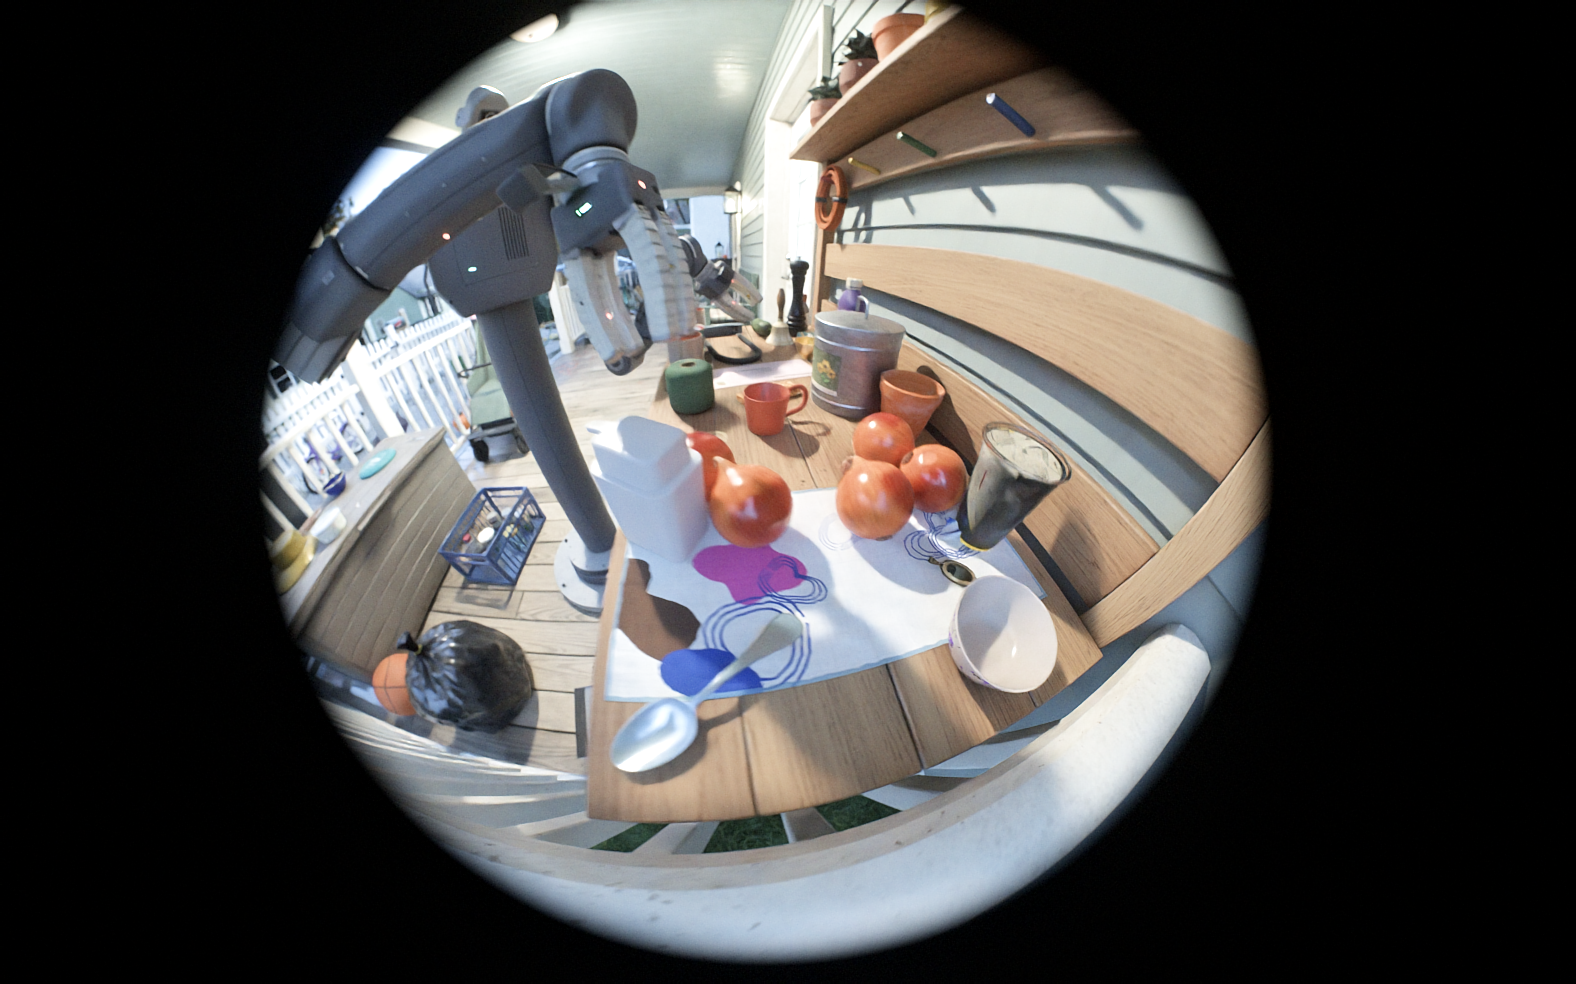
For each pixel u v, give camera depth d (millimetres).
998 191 266
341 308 97
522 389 630
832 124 406
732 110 1699
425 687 414
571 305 3623
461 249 355
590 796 117
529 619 940
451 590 957
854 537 305
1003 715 155
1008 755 188
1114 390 182
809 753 154
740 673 200
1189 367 106
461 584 993
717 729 167
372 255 94
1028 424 304
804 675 200
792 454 418
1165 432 136
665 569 272
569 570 1093
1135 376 158
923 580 262
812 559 285
